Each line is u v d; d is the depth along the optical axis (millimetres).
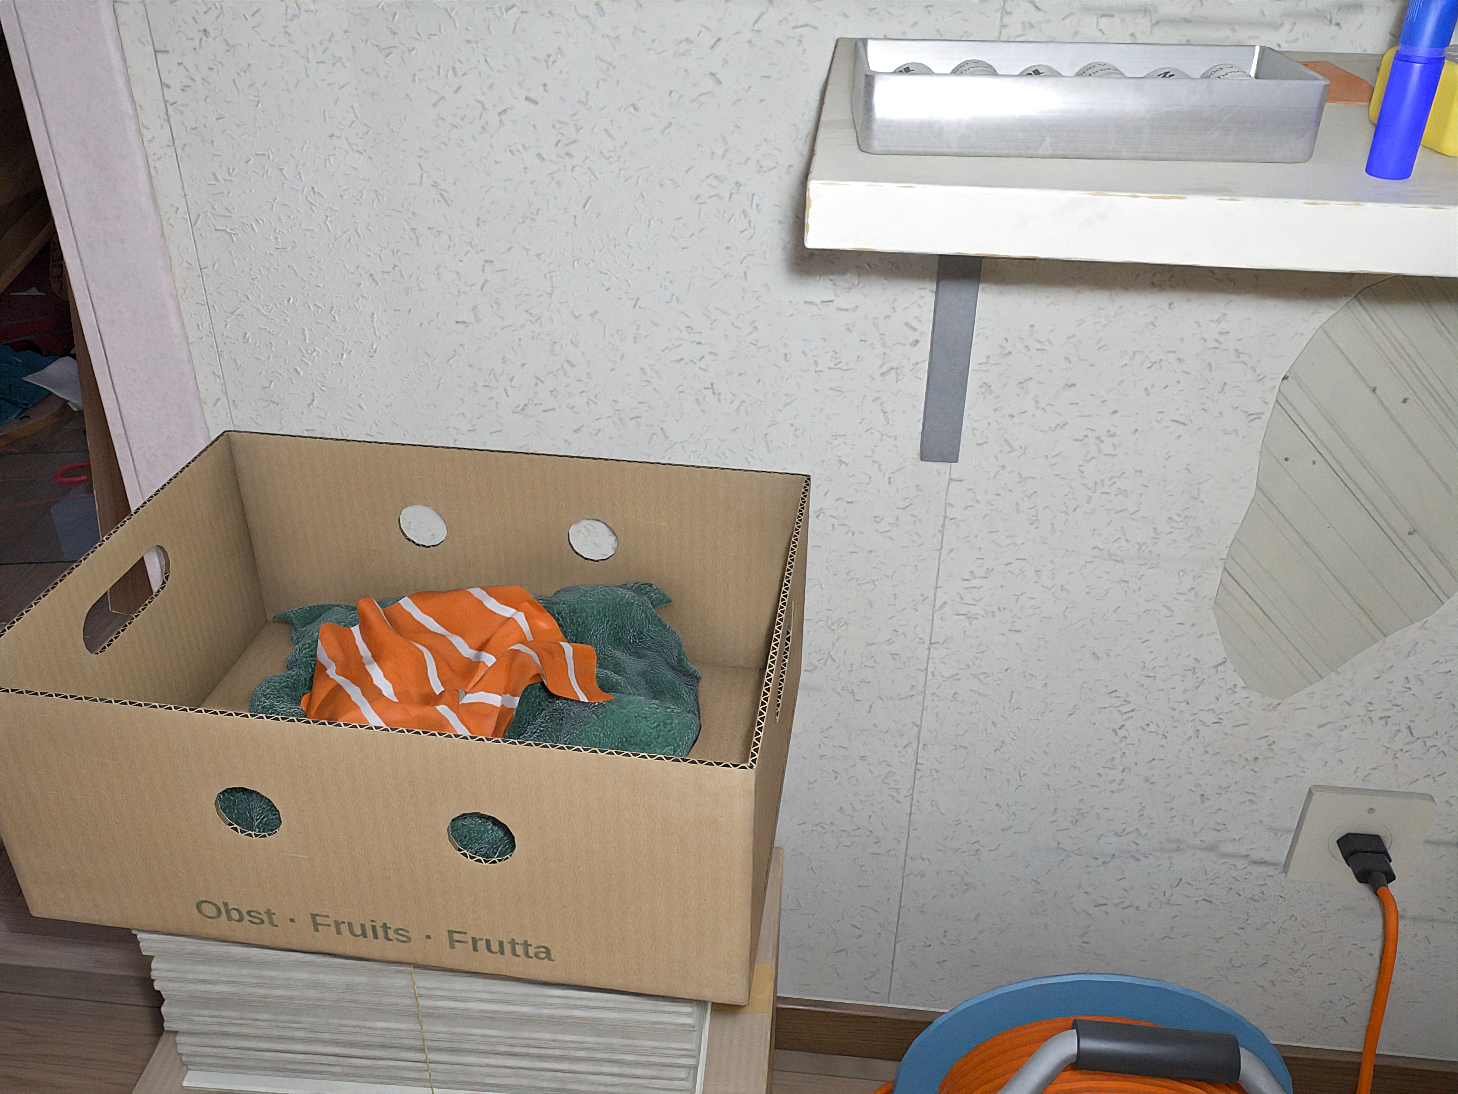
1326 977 1033
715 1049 832
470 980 738
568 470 836
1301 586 849
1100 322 772
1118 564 857
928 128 473
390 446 846
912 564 874
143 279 813
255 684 874
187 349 842
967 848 1003
